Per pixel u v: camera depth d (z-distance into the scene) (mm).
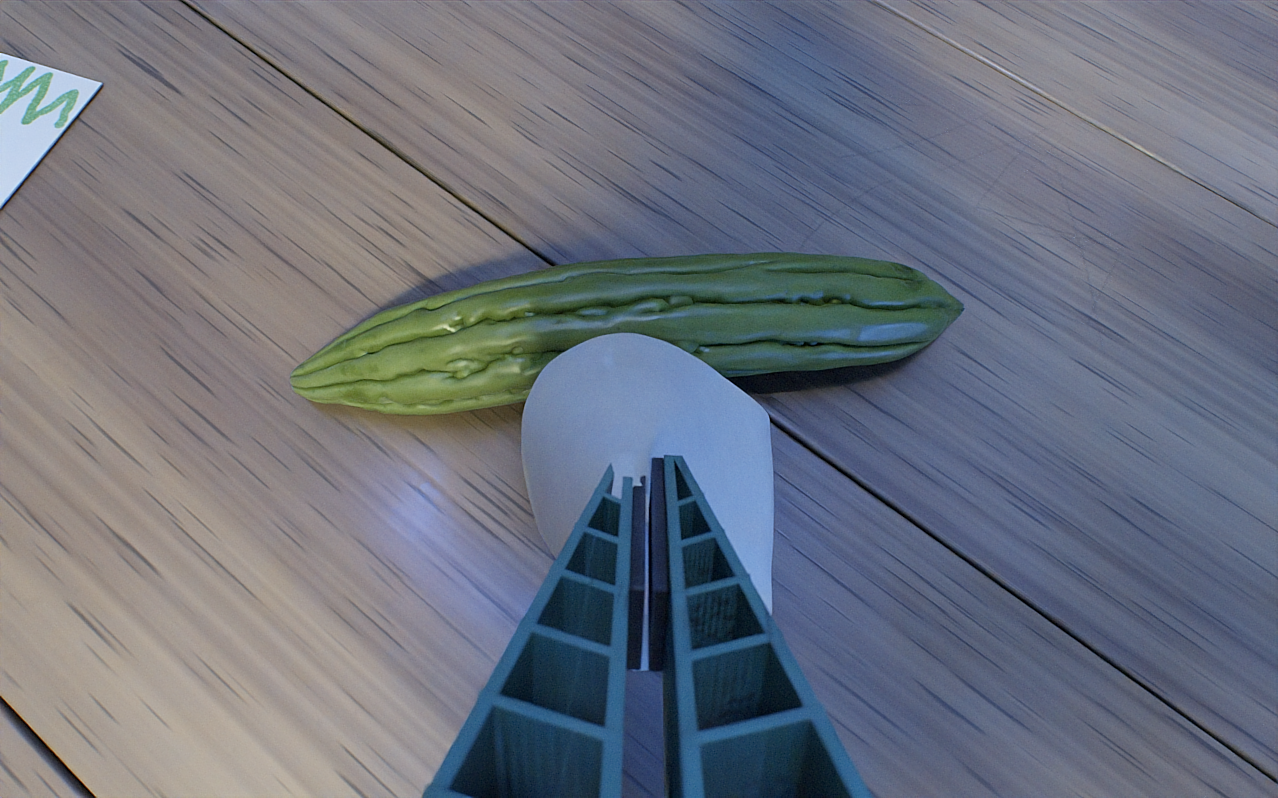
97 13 238
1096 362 212
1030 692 174
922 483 193
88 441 182
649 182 226
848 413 200
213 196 213
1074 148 244
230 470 182
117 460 181
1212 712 175
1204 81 262
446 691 165
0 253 201
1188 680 177
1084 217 233
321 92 232
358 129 227
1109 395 208
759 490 168
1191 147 248
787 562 182
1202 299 223
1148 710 174
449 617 171
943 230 227
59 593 167
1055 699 173
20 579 168
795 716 58
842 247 222
